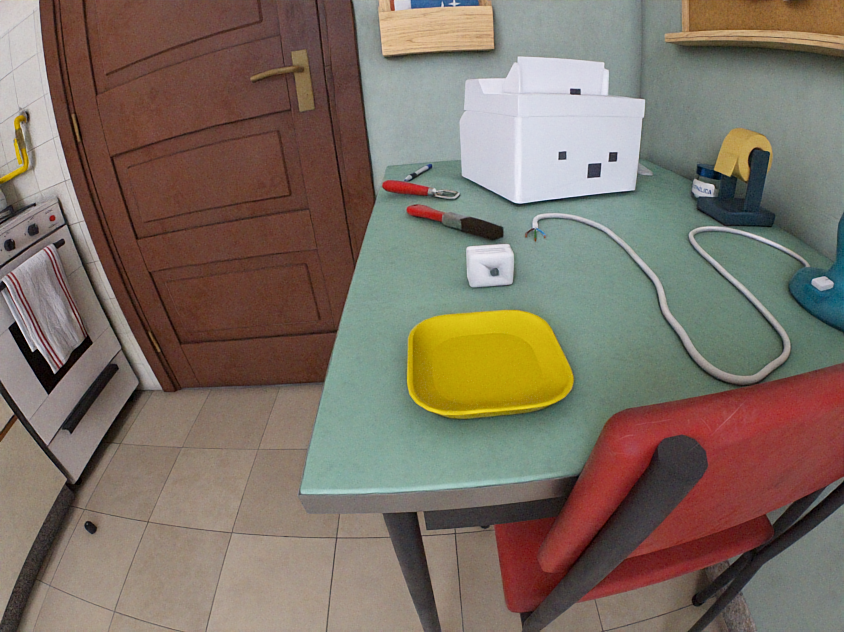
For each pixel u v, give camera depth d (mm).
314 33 802
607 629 644
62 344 904
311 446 235
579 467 206
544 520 465
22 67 685
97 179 942
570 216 532
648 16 742
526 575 405
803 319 294
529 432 232
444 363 286
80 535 831
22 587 596
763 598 487
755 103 503
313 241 1109
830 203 391
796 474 190
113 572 754
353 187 1013
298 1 752
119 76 796
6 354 728
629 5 758
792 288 331
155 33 745
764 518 393
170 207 1024
